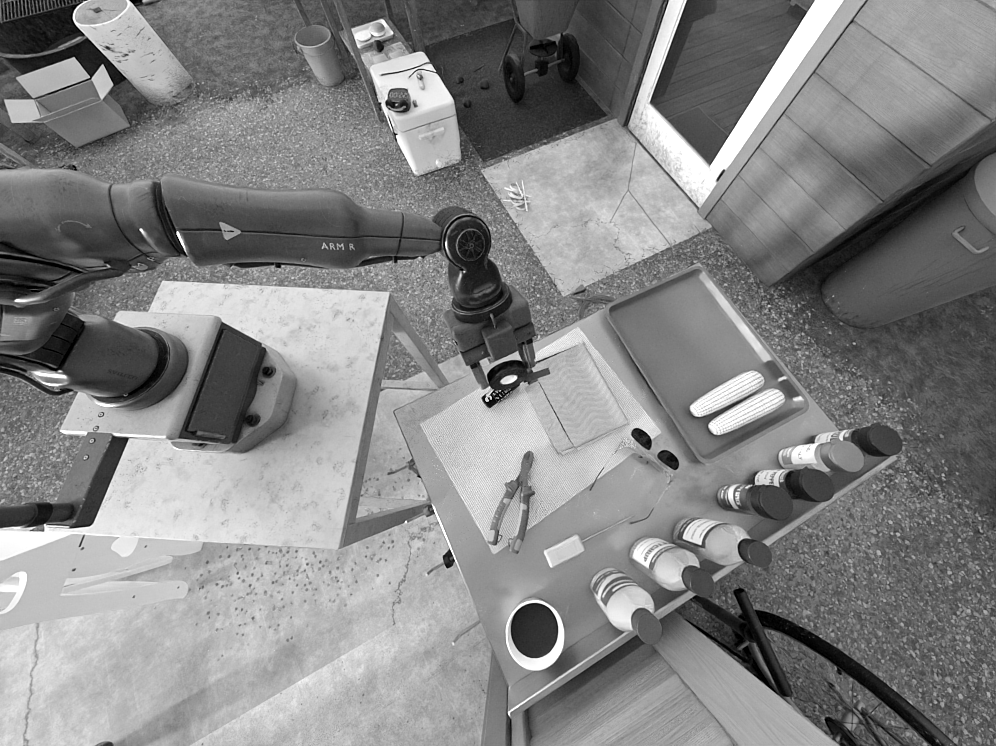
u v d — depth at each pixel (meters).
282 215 0.224
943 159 1.112
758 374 0.672
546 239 1.936
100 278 0.205
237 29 2.552
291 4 2.658
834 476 0.645
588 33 2.149
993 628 1.336
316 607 1.348
